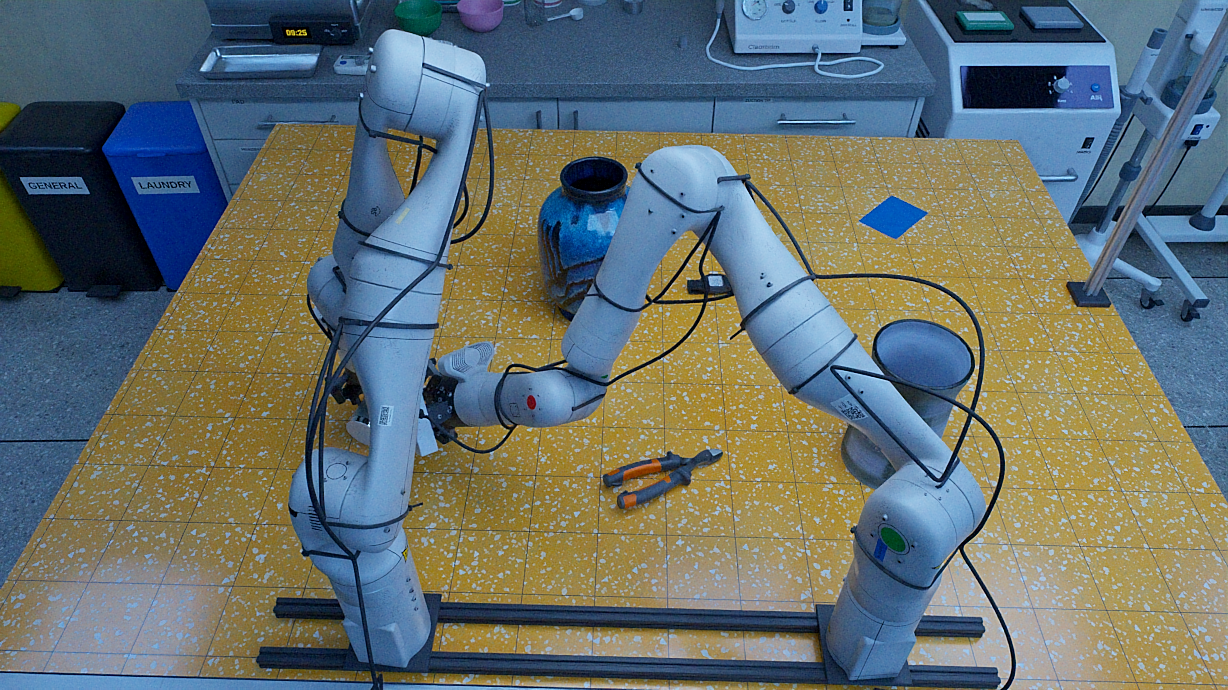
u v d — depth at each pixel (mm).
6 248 2701
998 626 1121
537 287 1590
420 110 804
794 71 2149
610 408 1381
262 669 1069
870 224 1739
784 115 2203
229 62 2148
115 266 2766
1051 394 1413
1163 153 1362
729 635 1108
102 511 1231
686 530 1220
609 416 1369
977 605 1142
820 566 1181
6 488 2283
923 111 2389
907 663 1056
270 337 1489
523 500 1253
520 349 1474
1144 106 2476
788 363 879
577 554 1190
